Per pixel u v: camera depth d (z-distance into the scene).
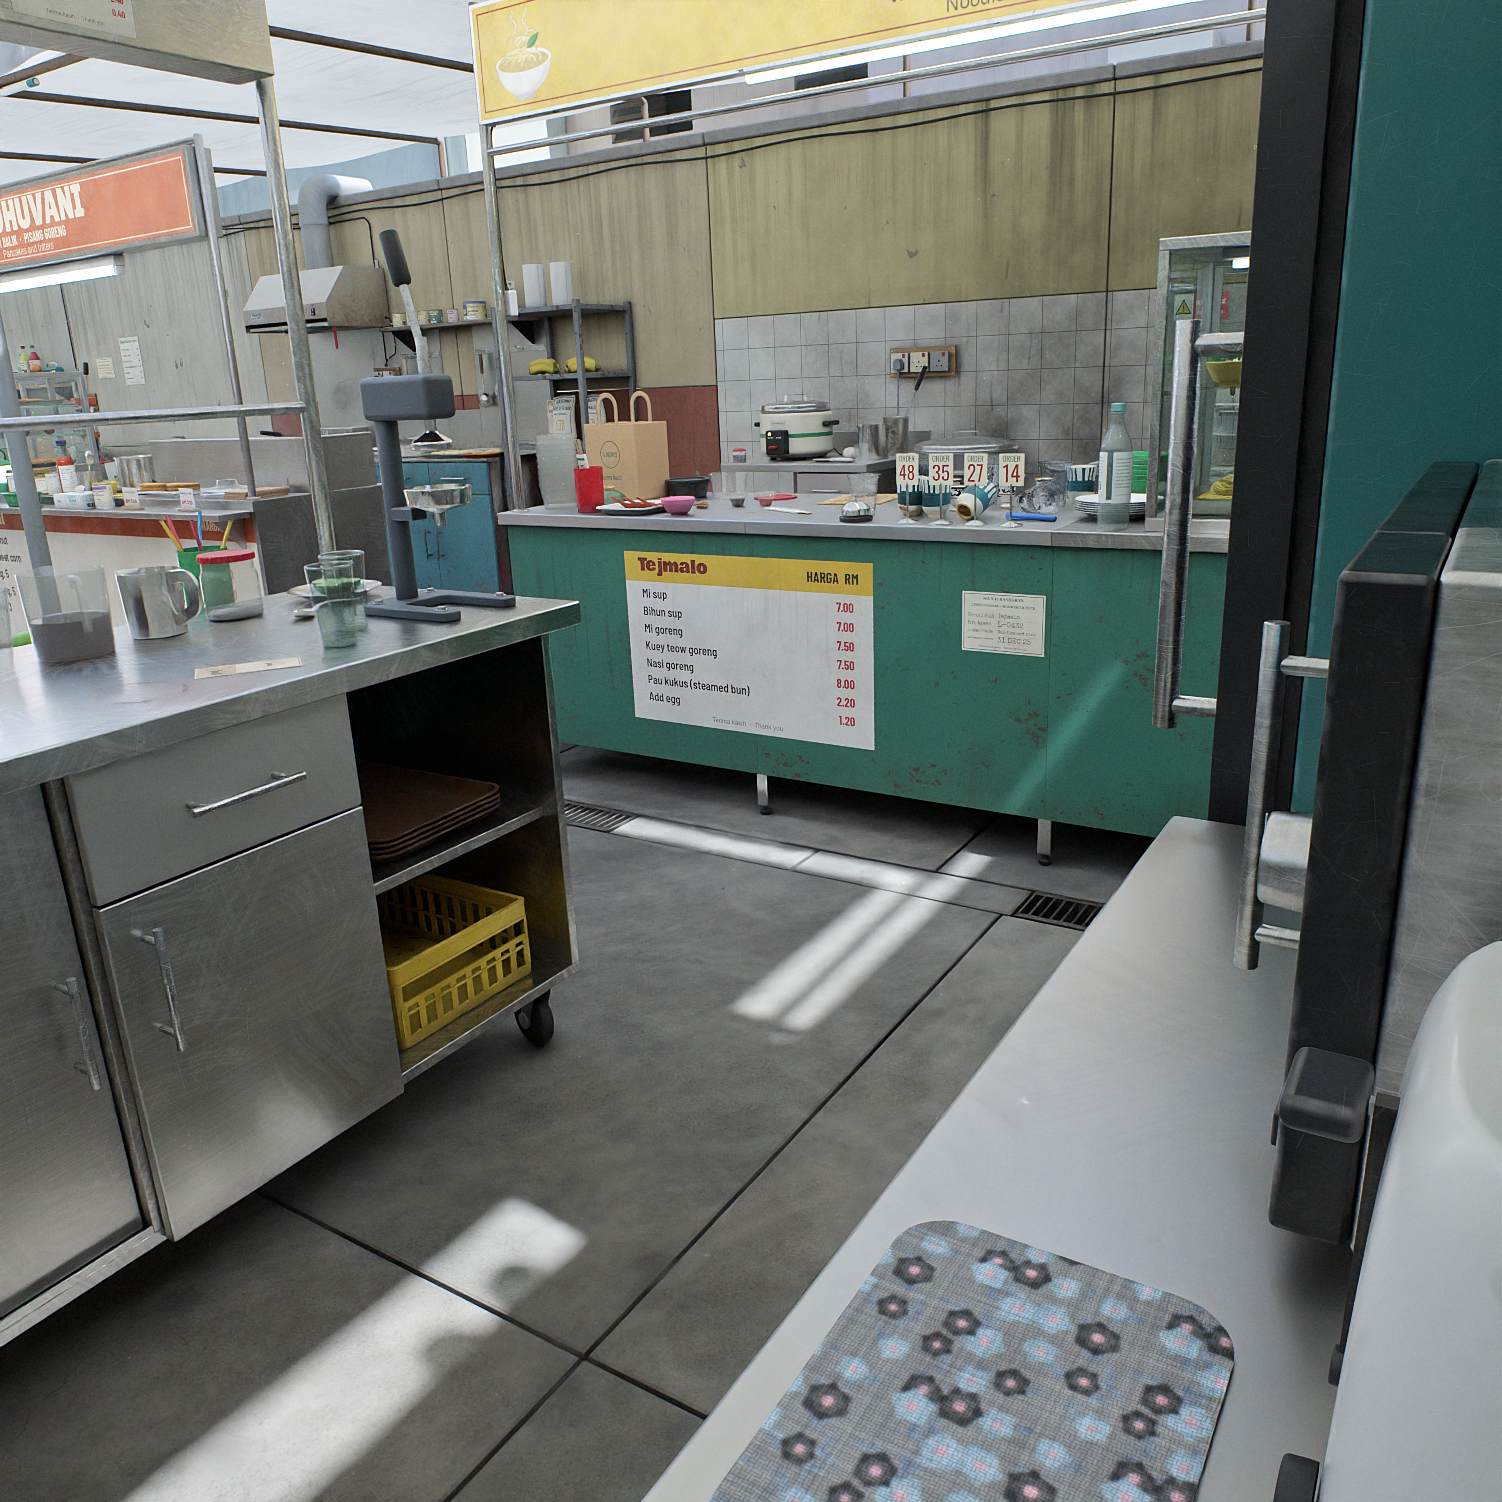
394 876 1.902
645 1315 1.630
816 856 3.160
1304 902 0.451
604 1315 1.632
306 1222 1.840
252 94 5.134
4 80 4.369
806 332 5.745
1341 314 0.861
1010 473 2.829
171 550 4.895
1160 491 3.068
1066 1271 0.491
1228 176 4.614
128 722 1.411
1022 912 2.804
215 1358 1.582
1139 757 2.814
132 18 1.829
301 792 1.661
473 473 6.382
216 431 8.331
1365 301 0.850
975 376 5.365
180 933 1.528
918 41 2.675
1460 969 0.346
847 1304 0.483
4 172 6.541
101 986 1.469
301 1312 1.658
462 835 2.057
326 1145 2.029
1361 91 0.818
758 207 5.700
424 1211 1.855
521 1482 1.385
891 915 2.799
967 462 2.880
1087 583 2.767
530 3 3.145
